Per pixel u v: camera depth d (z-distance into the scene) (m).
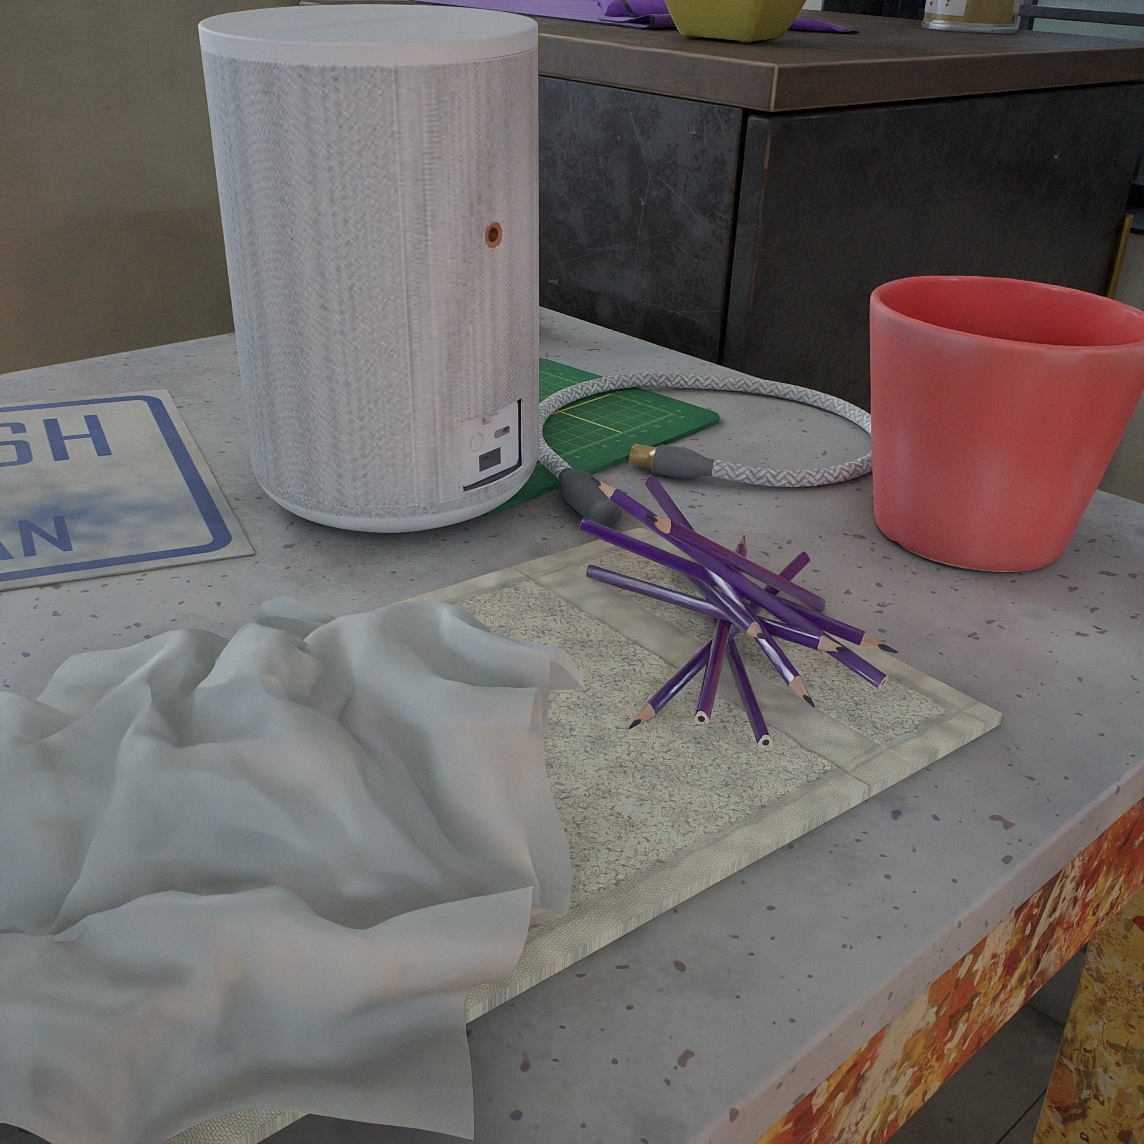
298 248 0.449
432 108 0.429
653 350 0.759
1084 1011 0.623
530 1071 0.278
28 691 0.401
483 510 0.513
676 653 0.433
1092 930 0.444
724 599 0.412
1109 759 0.396
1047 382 0.459
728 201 0.745
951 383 0.472
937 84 0.801
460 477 0.496
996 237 0.930
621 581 0.463
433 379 0.472
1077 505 0.500
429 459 0.486
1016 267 0.967
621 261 0.819
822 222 0.777
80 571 0.472
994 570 0.507
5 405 0.621
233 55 0.429
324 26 0.457
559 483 0.566
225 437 0.601
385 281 0.451
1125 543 0.542
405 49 0.417
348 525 0.501
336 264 0.448
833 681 0.421
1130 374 0.467
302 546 0.502
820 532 0.537
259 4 1.802
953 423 0.479
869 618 0.471
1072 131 0.954
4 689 0.401
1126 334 0.510
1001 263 0.949
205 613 0.450
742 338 0.768
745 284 0.755
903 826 0.361
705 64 0.723
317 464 0.488
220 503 0.531
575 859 0.335
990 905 0.340
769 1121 0.286
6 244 1.676
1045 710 0.420
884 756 0.384
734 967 0.308
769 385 0.690
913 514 0.510
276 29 0.441
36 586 0.462
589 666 0.422
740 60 0.707
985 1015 0.392
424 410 0.477
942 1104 1.261
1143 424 1.134
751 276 0.751
